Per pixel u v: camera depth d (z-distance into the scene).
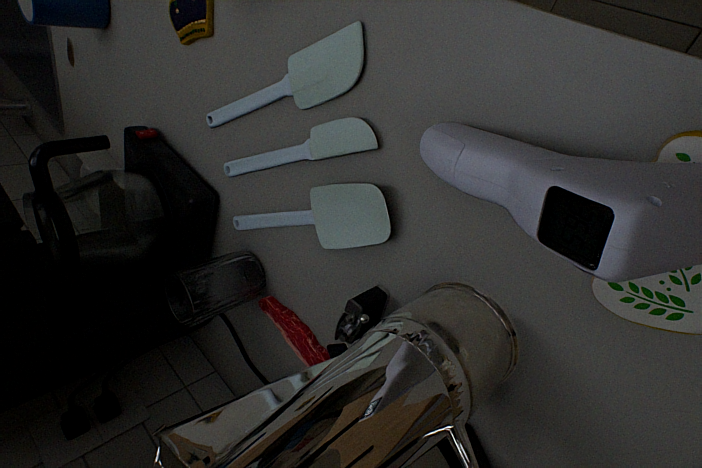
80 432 0.556
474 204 0.298
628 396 0.260
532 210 0.190
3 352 0.457
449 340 0.259
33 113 1.095
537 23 0.242
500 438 0.335
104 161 0.761
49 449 0.540
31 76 1.125
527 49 0.249
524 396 0.310
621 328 0.252
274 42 0.398
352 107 0.352
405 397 0.227
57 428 0.562
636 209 0.151
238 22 0.427
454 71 0.283
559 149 0.251
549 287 0.276
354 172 0.370
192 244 0.554
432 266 0.338
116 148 0.754
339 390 0.221
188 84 0.525
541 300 0.282
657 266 0.164
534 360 0.297
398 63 0.311
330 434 0.201
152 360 0.681
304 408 0.212
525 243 0.280
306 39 0.369
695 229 0.158
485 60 0.267
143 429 0.593
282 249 0.476
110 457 0.554
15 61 1.174
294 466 0.187
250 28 0.416
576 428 0.288
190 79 0.519
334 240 0.386
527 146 0.224
